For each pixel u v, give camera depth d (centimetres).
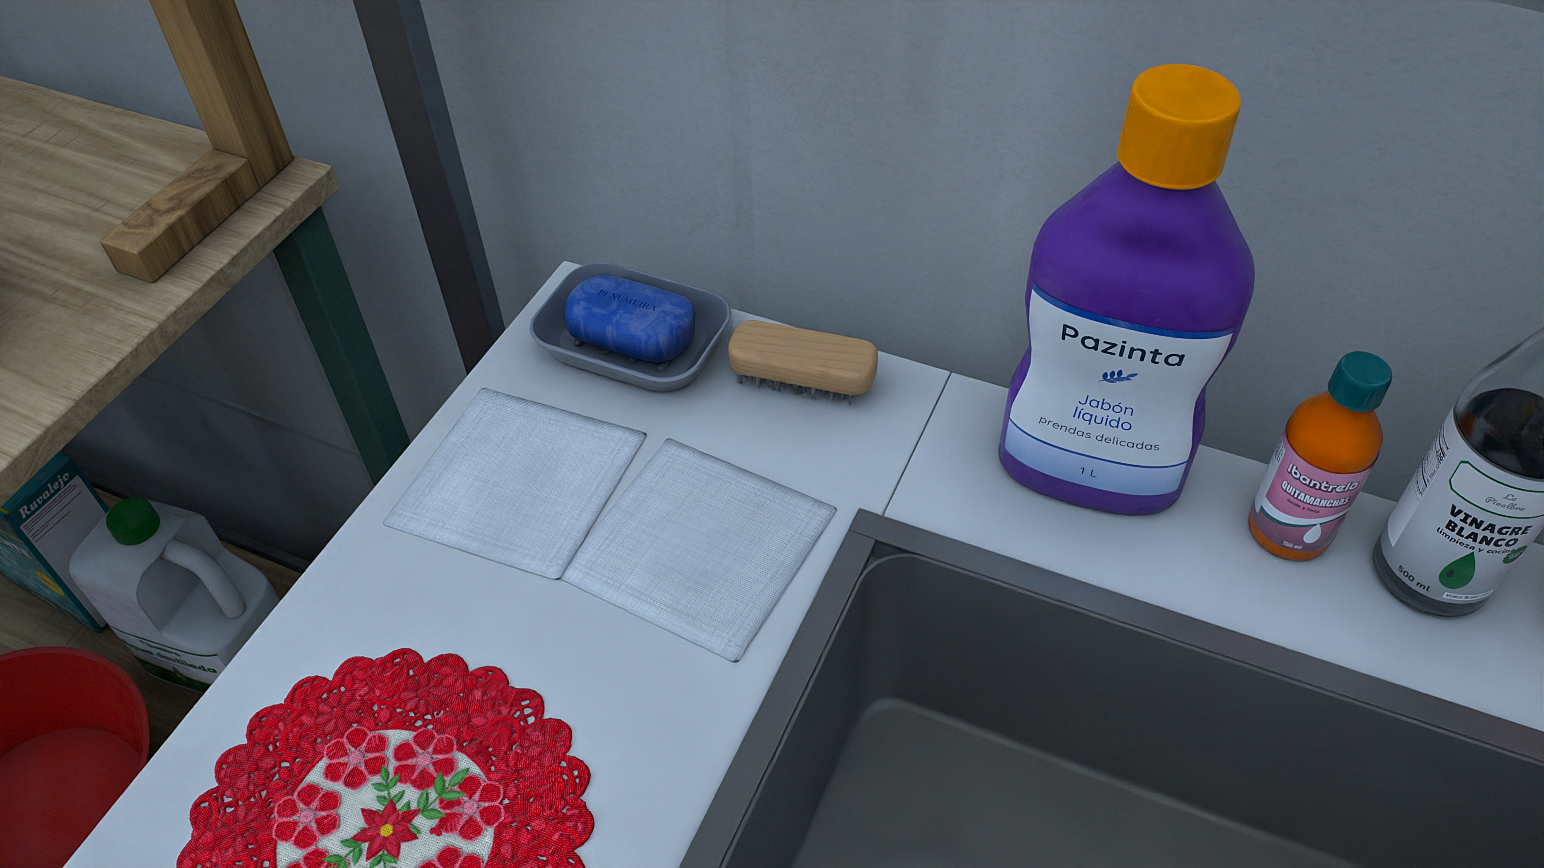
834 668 68.1
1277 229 70.3
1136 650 66.8
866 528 70.6
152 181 90.4
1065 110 70.7
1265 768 69.8
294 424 142.0
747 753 61.3
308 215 90.3
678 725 62.9
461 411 78.0
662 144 86.4
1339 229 68.6
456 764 61.5
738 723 62.9
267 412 142.8
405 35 76.7
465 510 72.4
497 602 68.2
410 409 127.8
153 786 61.0
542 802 60.0
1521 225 63.9
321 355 102.7
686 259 94.0
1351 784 67.4
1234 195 69.9
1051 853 74.3
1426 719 61.5
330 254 95.8
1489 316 68.5
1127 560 69.1
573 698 64.0
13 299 81.9
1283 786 70.3
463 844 58.6
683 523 71.4
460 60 88.6
